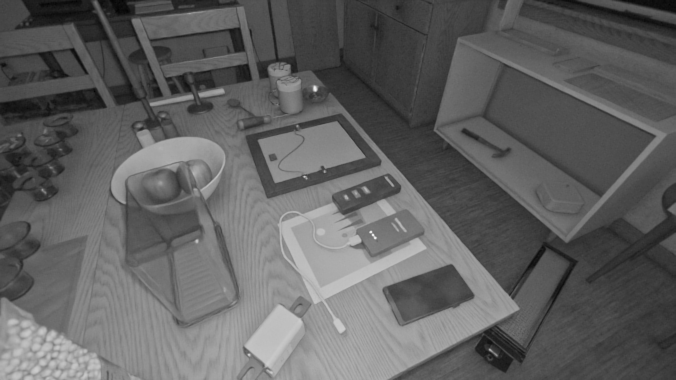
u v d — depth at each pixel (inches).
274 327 17.27
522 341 42.13
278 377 17.26
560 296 51.25
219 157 27.45
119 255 23.27
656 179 49.70
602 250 57.80
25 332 10.48
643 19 49.54
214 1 83.62
